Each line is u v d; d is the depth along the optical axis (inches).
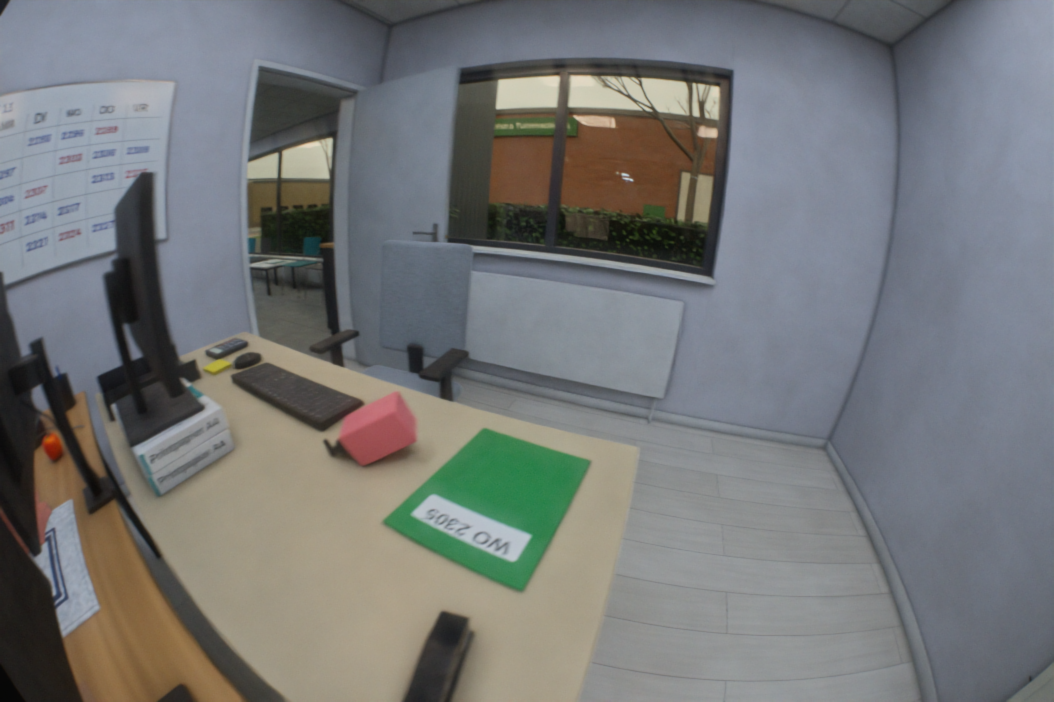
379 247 85.92
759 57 52.58
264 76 50.08
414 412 30.87
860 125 49.25
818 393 71.24
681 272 76.79
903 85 38.28
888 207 52.68
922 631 19.25
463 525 19.31
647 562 46.41
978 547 17.09
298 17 46.92
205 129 40.47
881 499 44.87
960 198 29.86
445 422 29.99
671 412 85.33
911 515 34.69
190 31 26.03
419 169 75.19
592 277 81.39
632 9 57.08
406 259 55.59
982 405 24.78
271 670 7.97
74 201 18.74
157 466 14.08
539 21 64.05
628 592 41.27
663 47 58.84
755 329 72.71
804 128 55.01
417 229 80.21
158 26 18.97
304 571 13.91
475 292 88.08
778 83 53.41
